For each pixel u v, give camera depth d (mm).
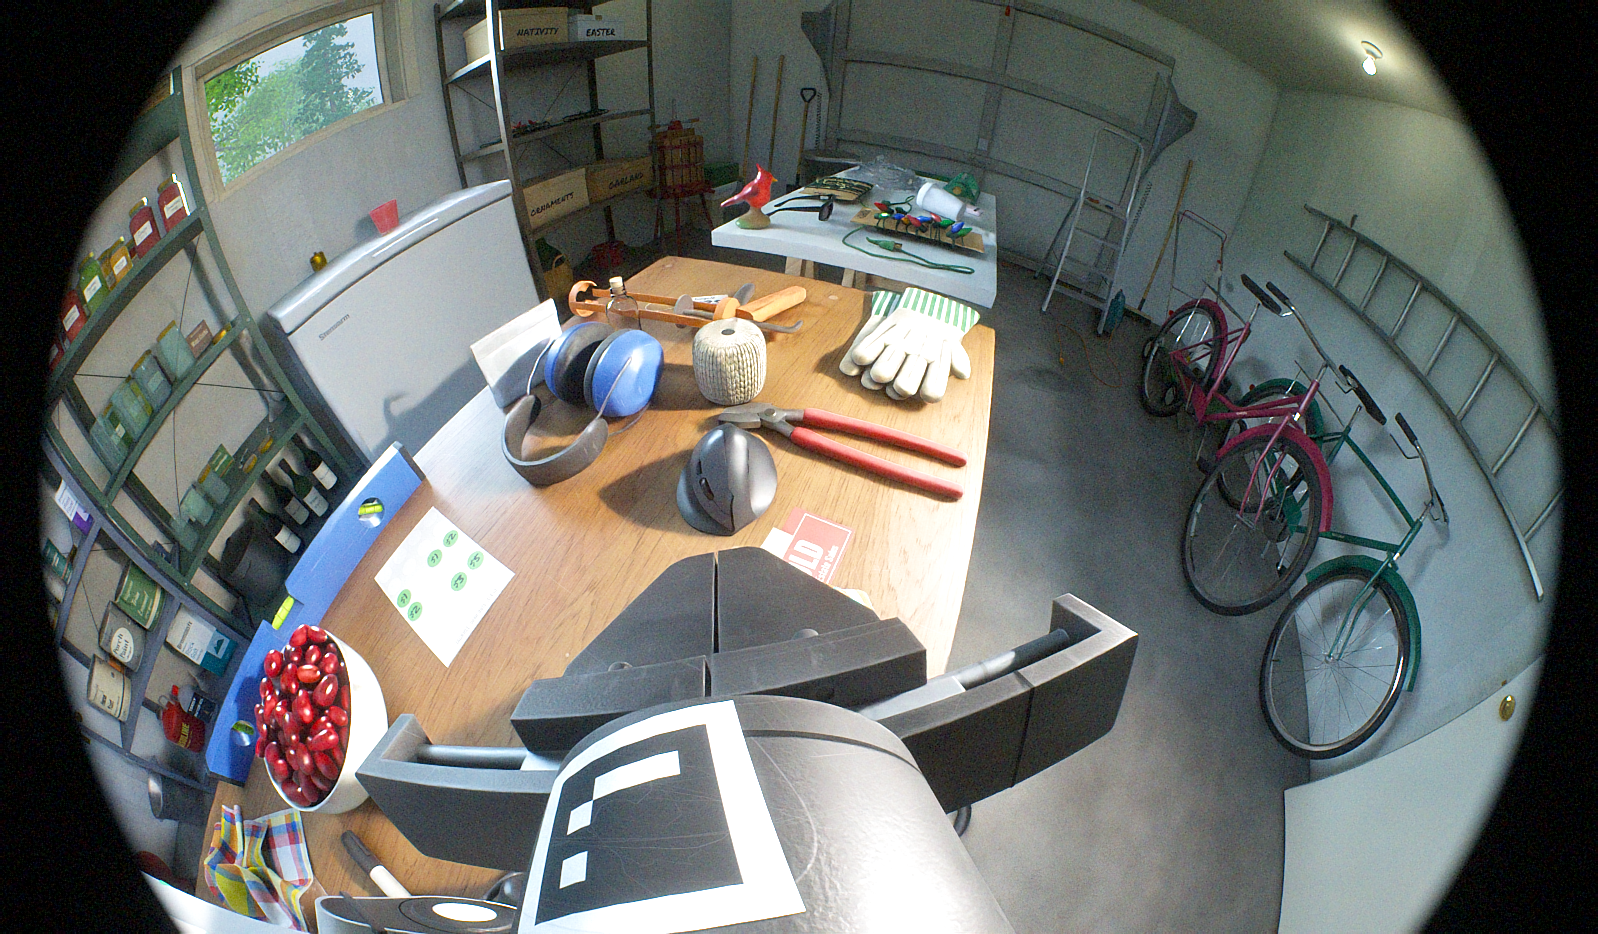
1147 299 2550
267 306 612
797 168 2871
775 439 414
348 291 673
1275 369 1420
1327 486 602
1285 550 997
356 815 144
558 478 356
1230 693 867
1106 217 2274
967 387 491
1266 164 1179
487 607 281
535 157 1507
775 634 86
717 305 481
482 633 268
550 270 1682
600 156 1880
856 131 2540
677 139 1914
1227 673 914
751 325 413
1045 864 651
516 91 1164
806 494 374
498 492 354
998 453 1480
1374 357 648
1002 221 2690
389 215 791
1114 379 1932
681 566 131
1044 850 675
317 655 165
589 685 63
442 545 310
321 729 132
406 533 313
